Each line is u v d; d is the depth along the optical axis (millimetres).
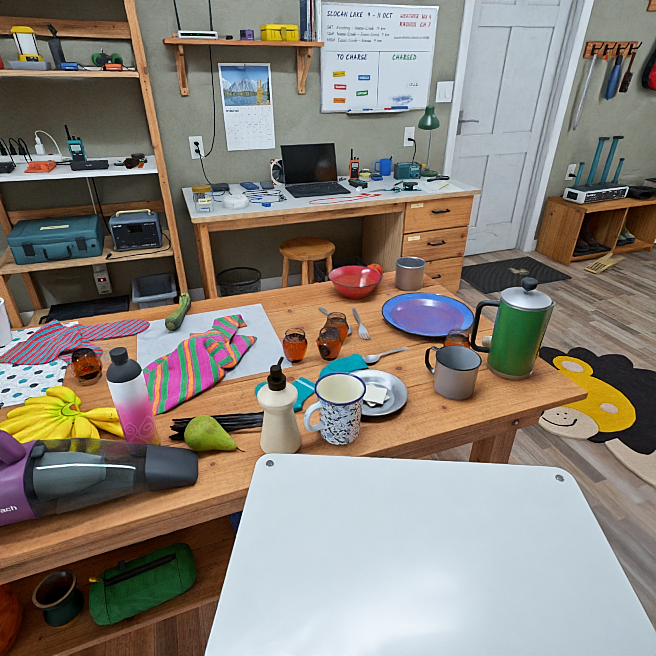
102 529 672
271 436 764
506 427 987
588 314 2828
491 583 486
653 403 2070
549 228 3603
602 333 2629
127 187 2517
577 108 3285
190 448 810
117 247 2297
